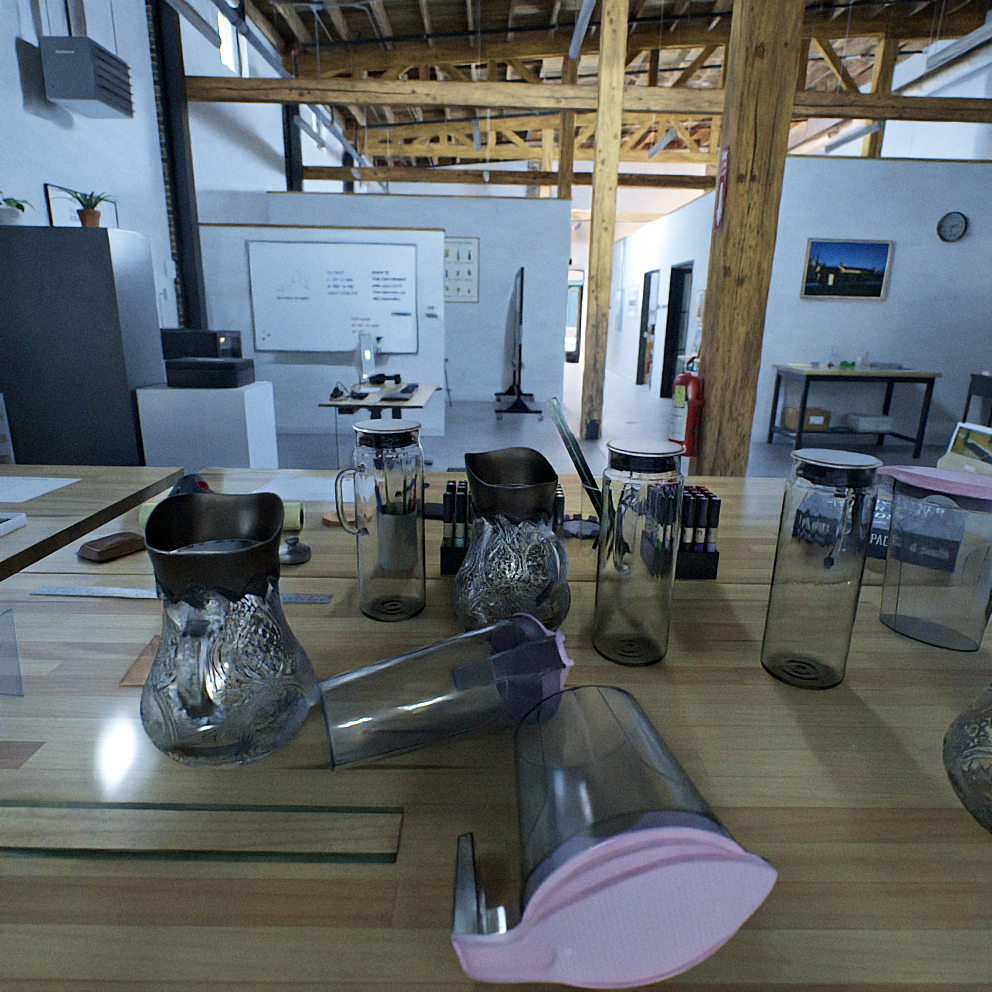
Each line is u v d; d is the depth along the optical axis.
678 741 0.704
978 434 5.535
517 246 9.938
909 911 0.507
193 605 0.603
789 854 0.559
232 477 1.738
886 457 6.928
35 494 1.546
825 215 6.975
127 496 1.551
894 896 0.520
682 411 3.231
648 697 0.784
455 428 8.066
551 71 12.312
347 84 6.615
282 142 10.361
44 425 3.828
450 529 1.117
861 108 6.724
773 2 2.714
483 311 10.188
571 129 10.531
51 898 0.502
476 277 10.030
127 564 1.147
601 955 0.425
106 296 3.638
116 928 0.479
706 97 6.683
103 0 5.571
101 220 5.572
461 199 9.751
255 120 9.175
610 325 16.279
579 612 1.002
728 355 3.103
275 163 10.049
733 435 3.208
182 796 0.610
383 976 0.449
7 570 1.165
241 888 0.515
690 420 3.241
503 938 0.427
